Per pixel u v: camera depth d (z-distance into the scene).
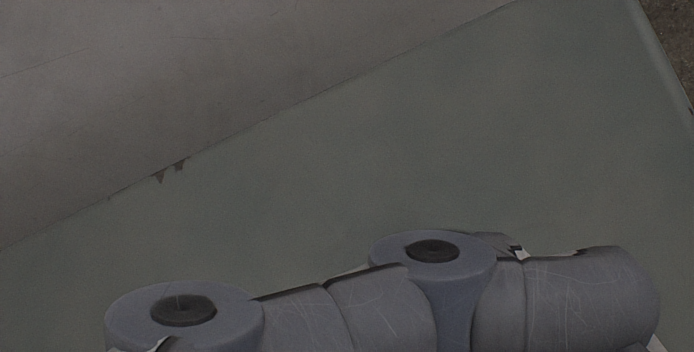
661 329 0.300
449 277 0.126
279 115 0.386
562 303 0.128
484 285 0.129
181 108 0.459
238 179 0.382
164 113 0.458
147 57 0.424
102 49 0.412
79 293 0.392
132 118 0.456
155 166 0.491
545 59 0.350
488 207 0.338
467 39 0.366
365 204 0.357
